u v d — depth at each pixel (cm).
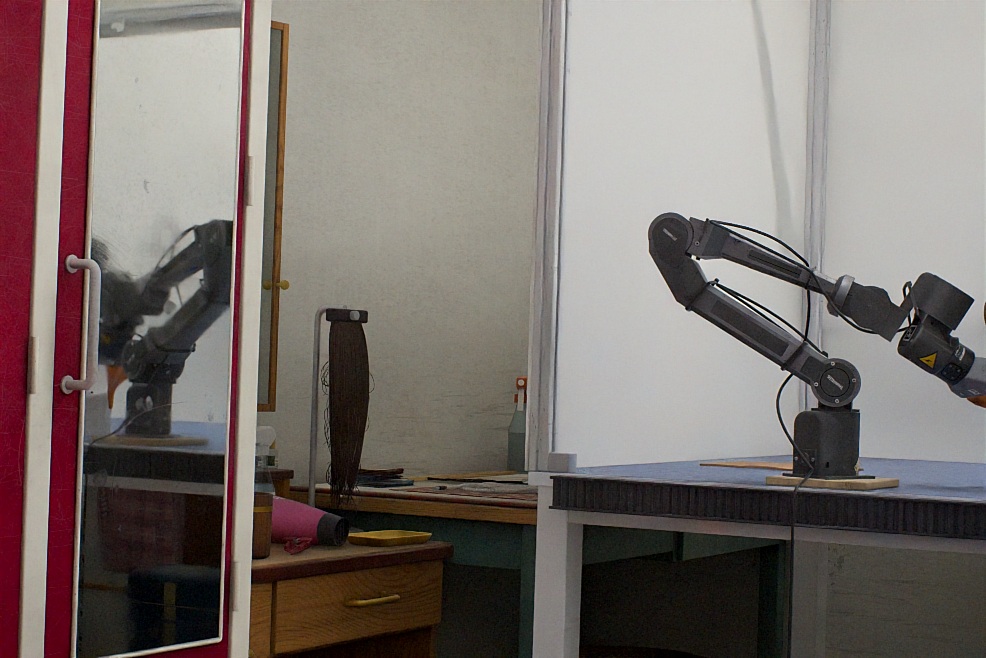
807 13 348.3
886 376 342.6
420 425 392.8
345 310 319.6
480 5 411.0
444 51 398.4
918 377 339.6
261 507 281.3
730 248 247.8
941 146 339.0
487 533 323.5
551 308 259.0
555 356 260.5
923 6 341.5
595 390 277.0
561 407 268.0
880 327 243.0
